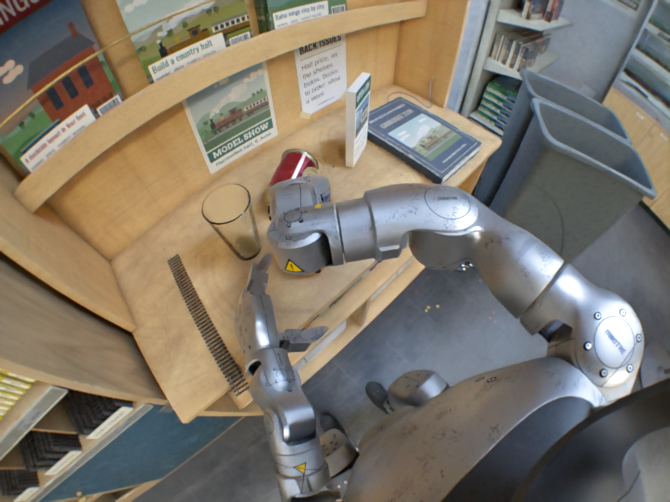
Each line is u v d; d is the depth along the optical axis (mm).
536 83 905
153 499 875
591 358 146
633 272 1357
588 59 1560
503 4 1144
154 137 498
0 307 192
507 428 135
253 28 476
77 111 311
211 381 465
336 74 727
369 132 732
